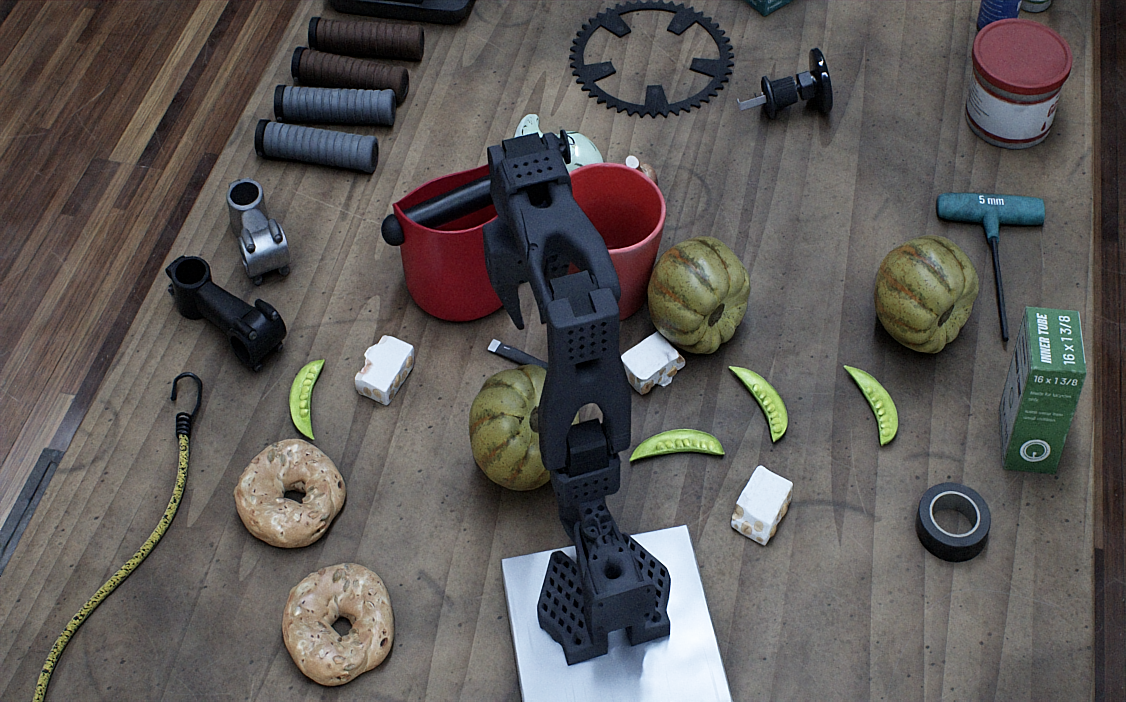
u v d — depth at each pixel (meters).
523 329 1.390
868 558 1.230
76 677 1.175
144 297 2.640
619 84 1.603
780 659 1.174
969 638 1.183
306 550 1.244
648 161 1.528
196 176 2.829
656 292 1.326
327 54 1.593
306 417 1.328
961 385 1.341
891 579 1.218
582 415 1.327
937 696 1.152
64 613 1.211
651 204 1.372
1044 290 1.410
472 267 1.339
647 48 1.639
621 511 1.263
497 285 1.211
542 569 1.212
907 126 1.554
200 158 2.859
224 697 1.162
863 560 1.229
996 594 1.207
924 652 1.176
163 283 1.434
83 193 2.805
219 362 1.372
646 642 1.169
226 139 2.891
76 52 3.062
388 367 1.337
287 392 1.349
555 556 1.201
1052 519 1.251
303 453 1.269
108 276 2.673
